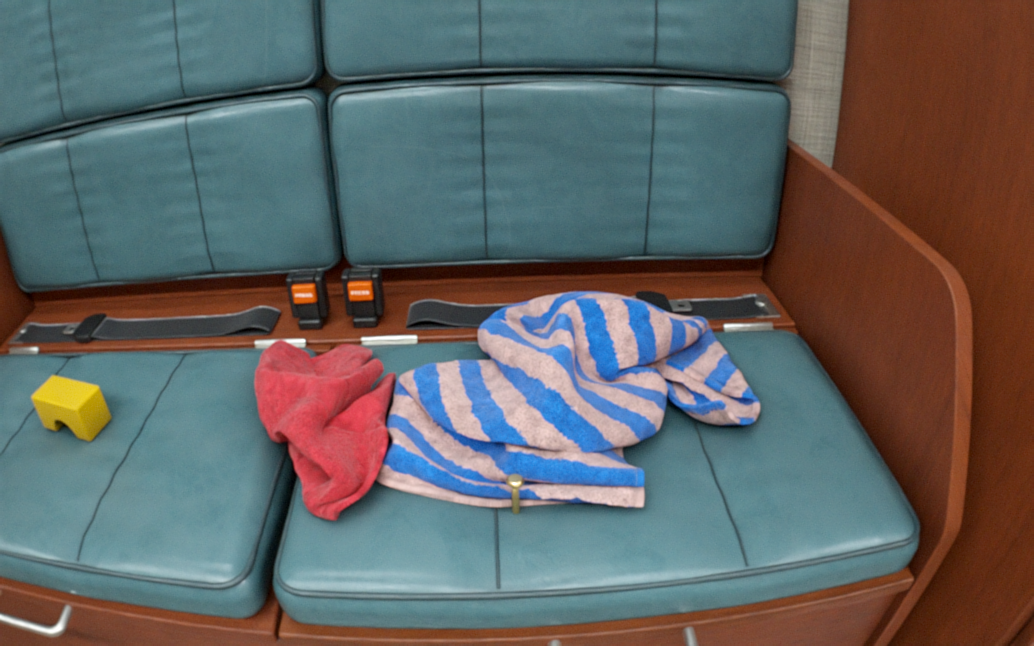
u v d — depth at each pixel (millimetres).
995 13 406
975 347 500
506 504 483
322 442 479
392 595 415
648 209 738
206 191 692
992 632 429
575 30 628
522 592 420
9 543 403
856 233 575
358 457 499
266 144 664
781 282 765
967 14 445
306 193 699
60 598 424
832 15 668
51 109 614
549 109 669
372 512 469
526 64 650
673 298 777
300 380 521
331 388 505
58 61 588
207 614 422
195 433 538
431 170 698
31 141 630
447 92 656
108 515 448
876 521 446
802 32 680
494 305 760
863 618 497
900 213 619
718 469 521
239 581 417
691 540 448
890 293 520
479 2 616
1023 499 418
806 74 708
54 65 589
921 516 462
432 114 664
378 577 422
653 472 515
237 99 649
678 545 443
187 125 648
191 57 609
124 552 415
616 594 422
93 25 570
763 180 718
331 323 734
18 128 614
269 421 528
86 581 406
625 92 666
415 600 416
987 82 440
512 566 438
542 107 668
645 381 566
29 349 678
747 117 678
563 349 515
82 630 465
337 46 622
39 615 458
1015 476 433
